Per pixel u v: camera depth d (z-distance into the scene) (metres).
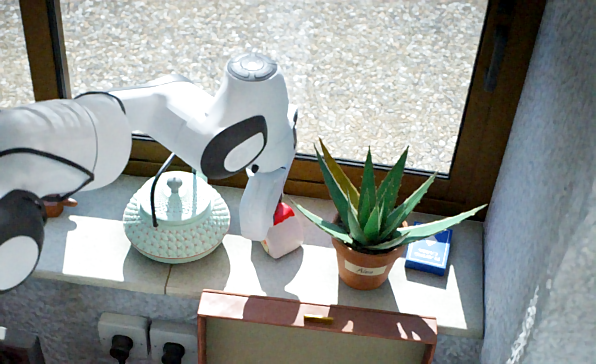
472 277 1.524
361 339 1.467
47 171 1.006
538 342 1.130
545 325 1.103
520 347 1.182
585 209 0.948
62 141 1.005
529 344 1.140
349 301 1.484
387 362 1.500
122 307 1.591
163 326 1.588
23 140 0.977
